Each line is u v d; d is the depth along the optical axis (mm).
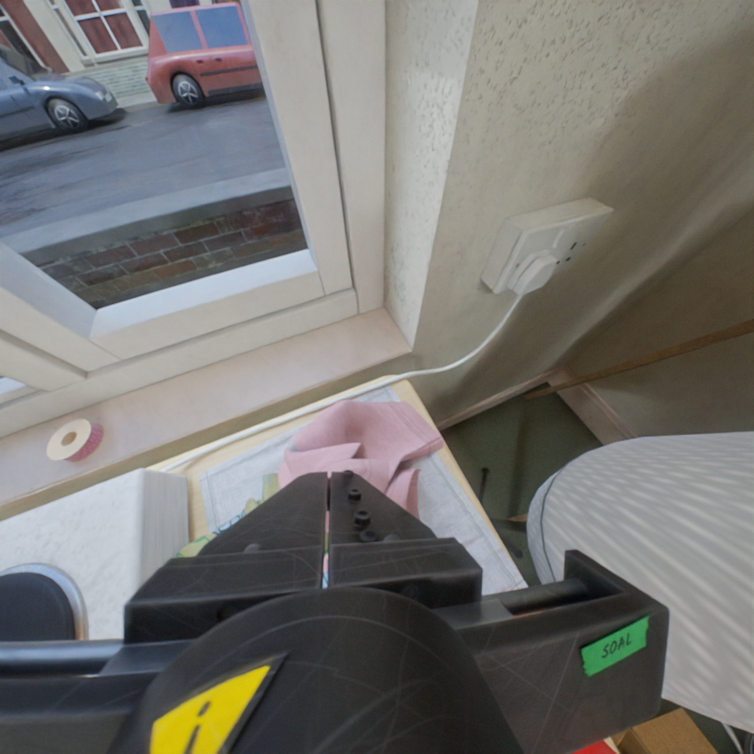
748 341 624
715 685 139
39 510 201
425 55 170
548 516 278
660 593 168
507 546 907
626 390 982
